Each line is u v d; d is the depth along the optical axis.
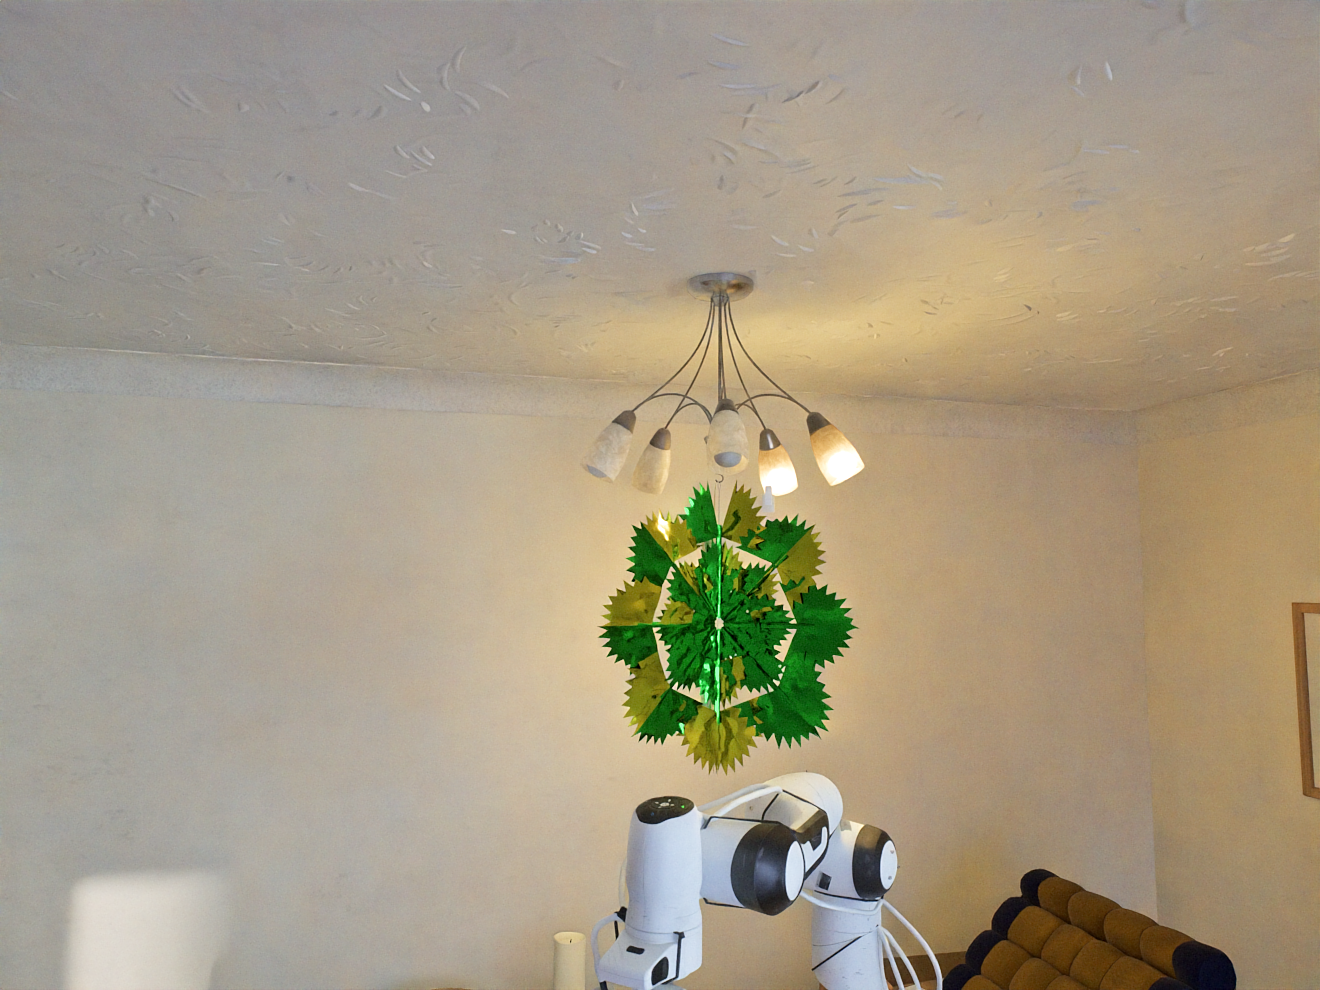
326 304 1.934
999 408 2.953
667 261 1.655
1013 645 2.962
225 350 2.334
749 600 1.693
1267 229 1.495
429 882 2.492
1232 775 2.743
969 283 1.764
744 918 2.684
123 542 2.390
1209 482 2.849
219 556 2.439
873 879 1.449
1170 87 1.072
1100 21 0.948
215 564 2.435
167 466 2.429
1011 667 2.953
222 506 2.451
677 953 1.091
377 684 2.503
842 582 2.844
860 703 2.824
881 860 1.458
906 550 2.903
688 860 1.114
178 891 2.353
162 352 2.362
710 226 1.491
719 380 1.751
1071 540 3.044
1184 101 1.103
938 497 2.945
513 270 1.710
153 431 2.428
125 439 2.411
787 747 2.758
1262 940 2.638
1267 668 2.642
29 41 1.004
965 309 1.930
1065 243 1.557
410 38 0.985
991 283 1.764
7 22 0.971
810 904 2.733
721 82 1.064
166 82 1.080
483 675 2.570
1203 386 2.659
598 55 1.012
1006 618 2.964
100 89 1.095
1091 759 2.992
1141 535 3.104
